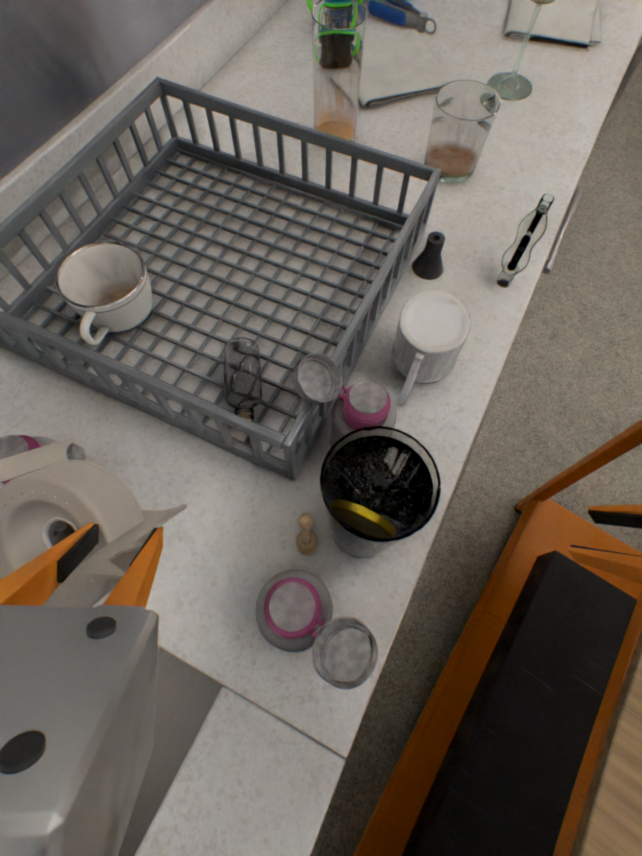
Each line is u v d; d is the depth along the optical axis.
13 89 0.516
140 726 0.105
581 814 0.453
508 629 1.095
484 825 0.896
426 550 0.451
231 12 0.747
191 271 0.594
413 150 0.700
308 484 0.477
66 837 0.069
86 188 0.567
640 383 1.607
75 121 0.588
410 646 1.249
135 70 0.635
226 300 0.563
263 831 0.361
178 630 0.418
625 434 0.905
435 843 0.884
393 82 0.754
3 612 0.107
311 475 0.481
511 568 1.192
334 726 0.389
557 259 1.842
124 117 0.575
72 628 0.104
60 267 0.496
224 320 0.551
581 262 1.838
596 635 1.037
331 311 0.571
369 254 0.611
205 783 0.372
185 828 0.361
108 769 0.085
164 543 0.450
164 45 0.660
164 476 0.478
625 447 0.918
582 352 1.658
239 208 0.643
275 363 0.529
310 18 0.843
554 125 0.728
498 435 1.515
